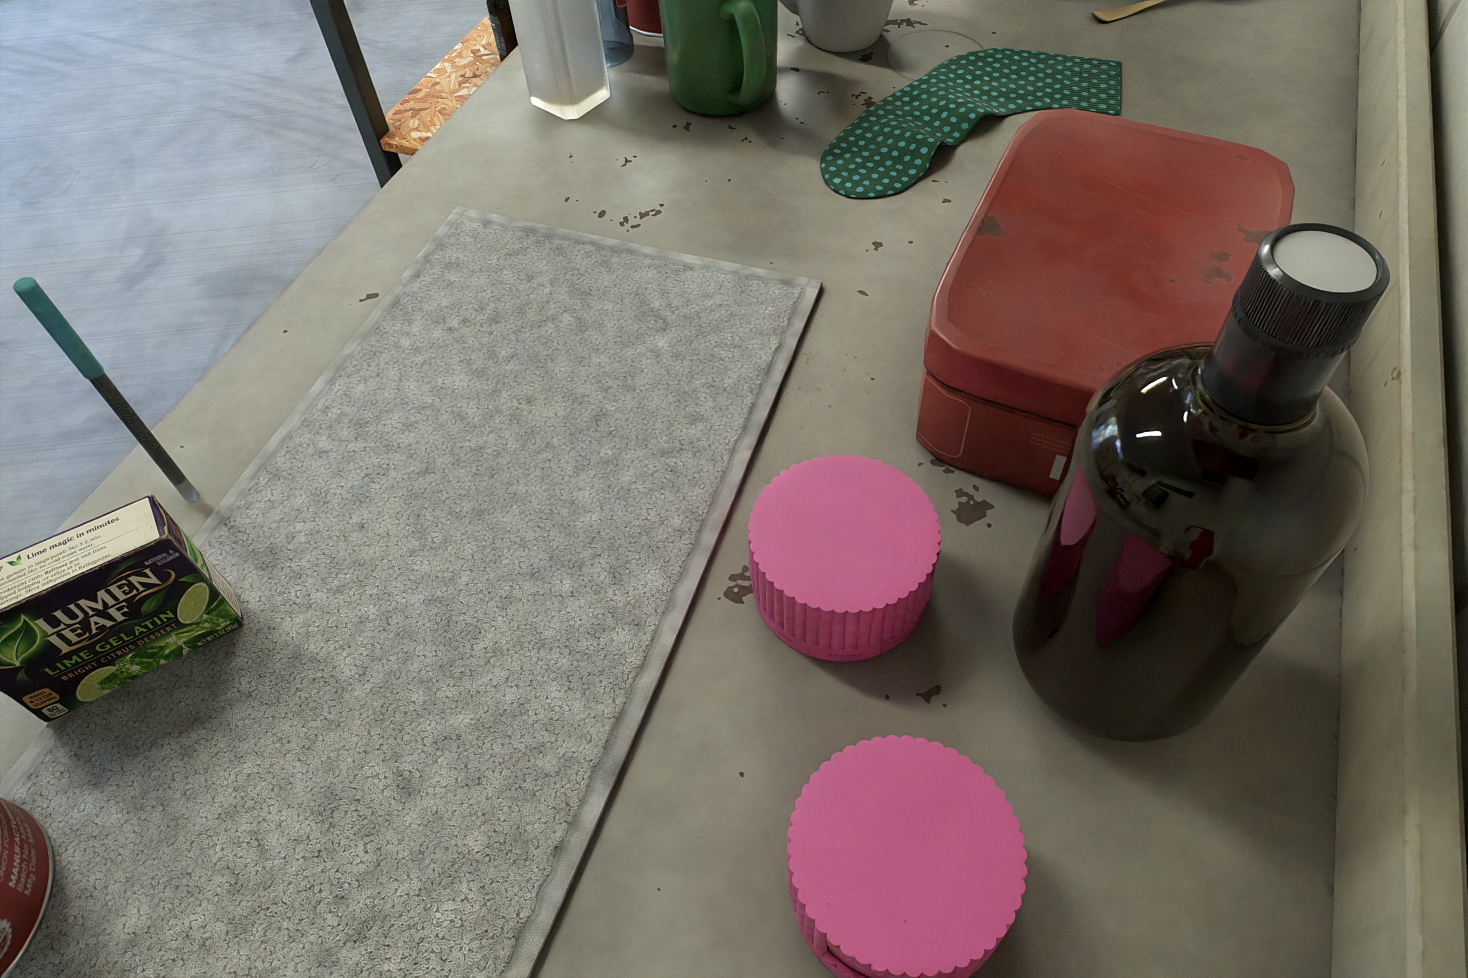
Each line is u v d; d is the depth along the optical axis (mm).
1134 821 392
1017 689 427
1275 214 487
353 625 451
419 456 511
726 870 386
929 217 619
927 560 415
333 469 507
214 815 401
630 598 455
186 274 1992
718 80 665
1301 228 264
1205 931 367
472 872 384
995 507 485
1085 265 470
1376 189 572
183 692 434
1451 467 457
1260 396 277
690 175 652
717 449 507
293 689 433
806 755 412
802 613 411
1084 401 428
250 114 2330
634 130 684
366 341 563
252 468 509
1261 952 362
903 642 442
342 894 381
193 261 2016
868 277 587
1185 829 389
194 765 414
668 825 397
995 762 408
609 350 552
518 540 477
